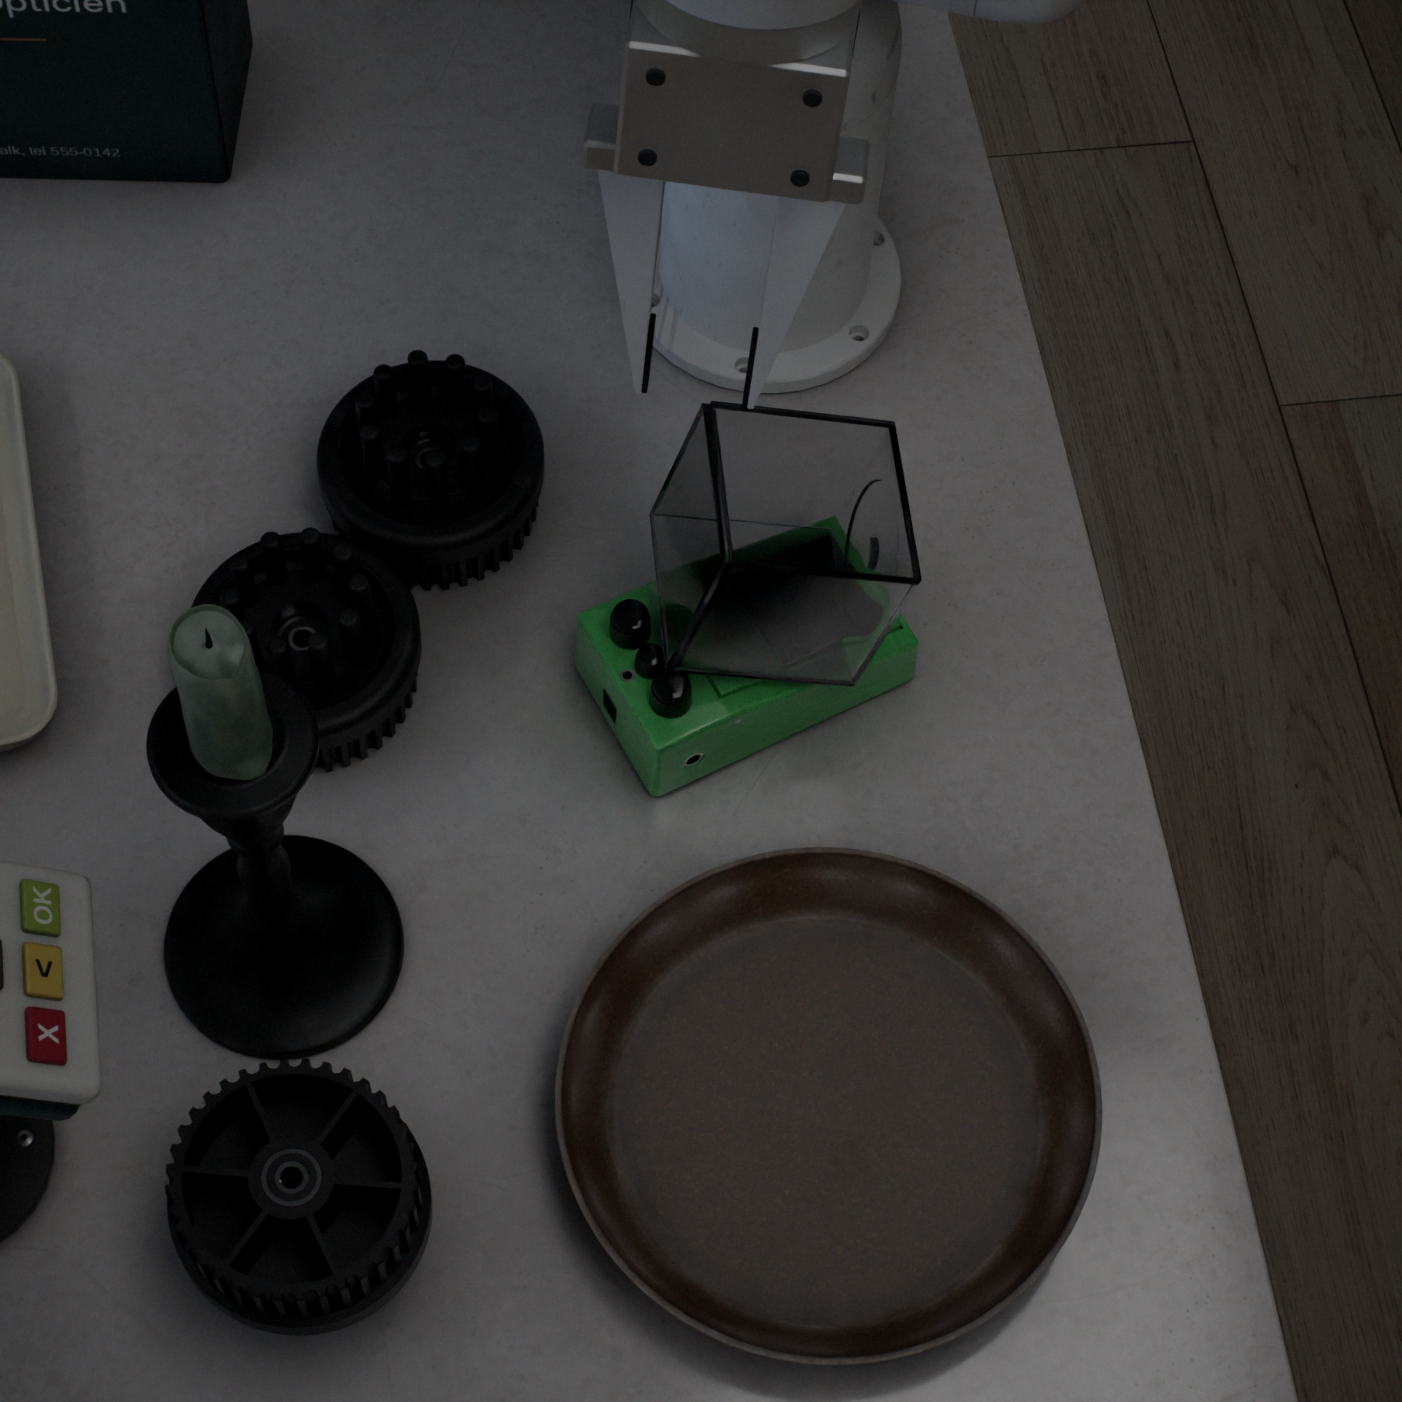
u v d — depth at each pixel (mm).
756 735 1084
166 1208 993
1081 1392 971
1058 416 2308
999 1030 1036
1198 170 2454
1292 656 2199
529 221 1231
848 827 1084
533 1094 1022
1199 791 2133
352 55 1278
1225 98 2501
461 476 1108
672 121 815
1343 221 2432
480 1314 978
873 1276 986
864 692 1103
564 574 1138
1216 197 2439
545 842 1075
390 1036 1031
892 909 1053
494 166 1246
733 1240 991
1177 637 2203
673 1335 977
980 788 1095
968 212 1244
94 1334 967
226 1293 924
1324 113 2498
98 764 1084
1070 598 1141
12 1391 955
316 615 1084
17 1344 964
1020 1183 1005
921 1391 970
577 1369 969
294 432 1168
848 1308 979
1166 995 1052
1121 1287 992
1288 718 2169
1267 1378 976
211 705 844
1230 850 2108
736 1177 1003
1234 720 2166
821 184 829
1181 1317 987
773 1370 972
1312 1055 2023
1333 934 2075
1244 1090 2008
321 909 1028
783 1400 966
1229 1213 1008
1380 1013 2043
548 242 1225
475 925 1056
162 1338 968
